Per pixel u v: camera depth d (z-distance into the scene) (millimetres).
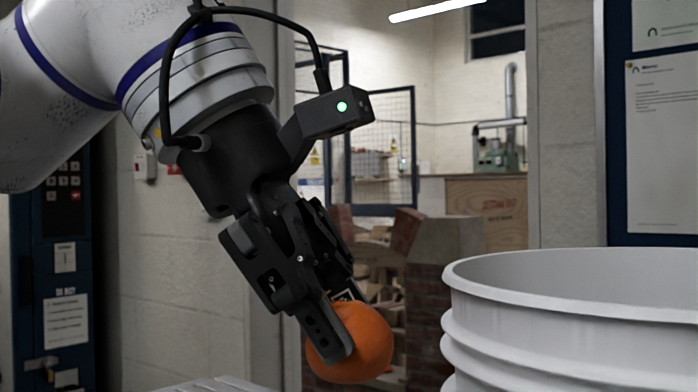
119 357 2469
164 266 2242
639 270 578
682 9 1104
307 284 409
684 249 566
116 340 2481
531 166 1312
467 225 3125
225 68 424
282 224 428
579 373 327
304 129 425
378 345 426
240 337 1965
